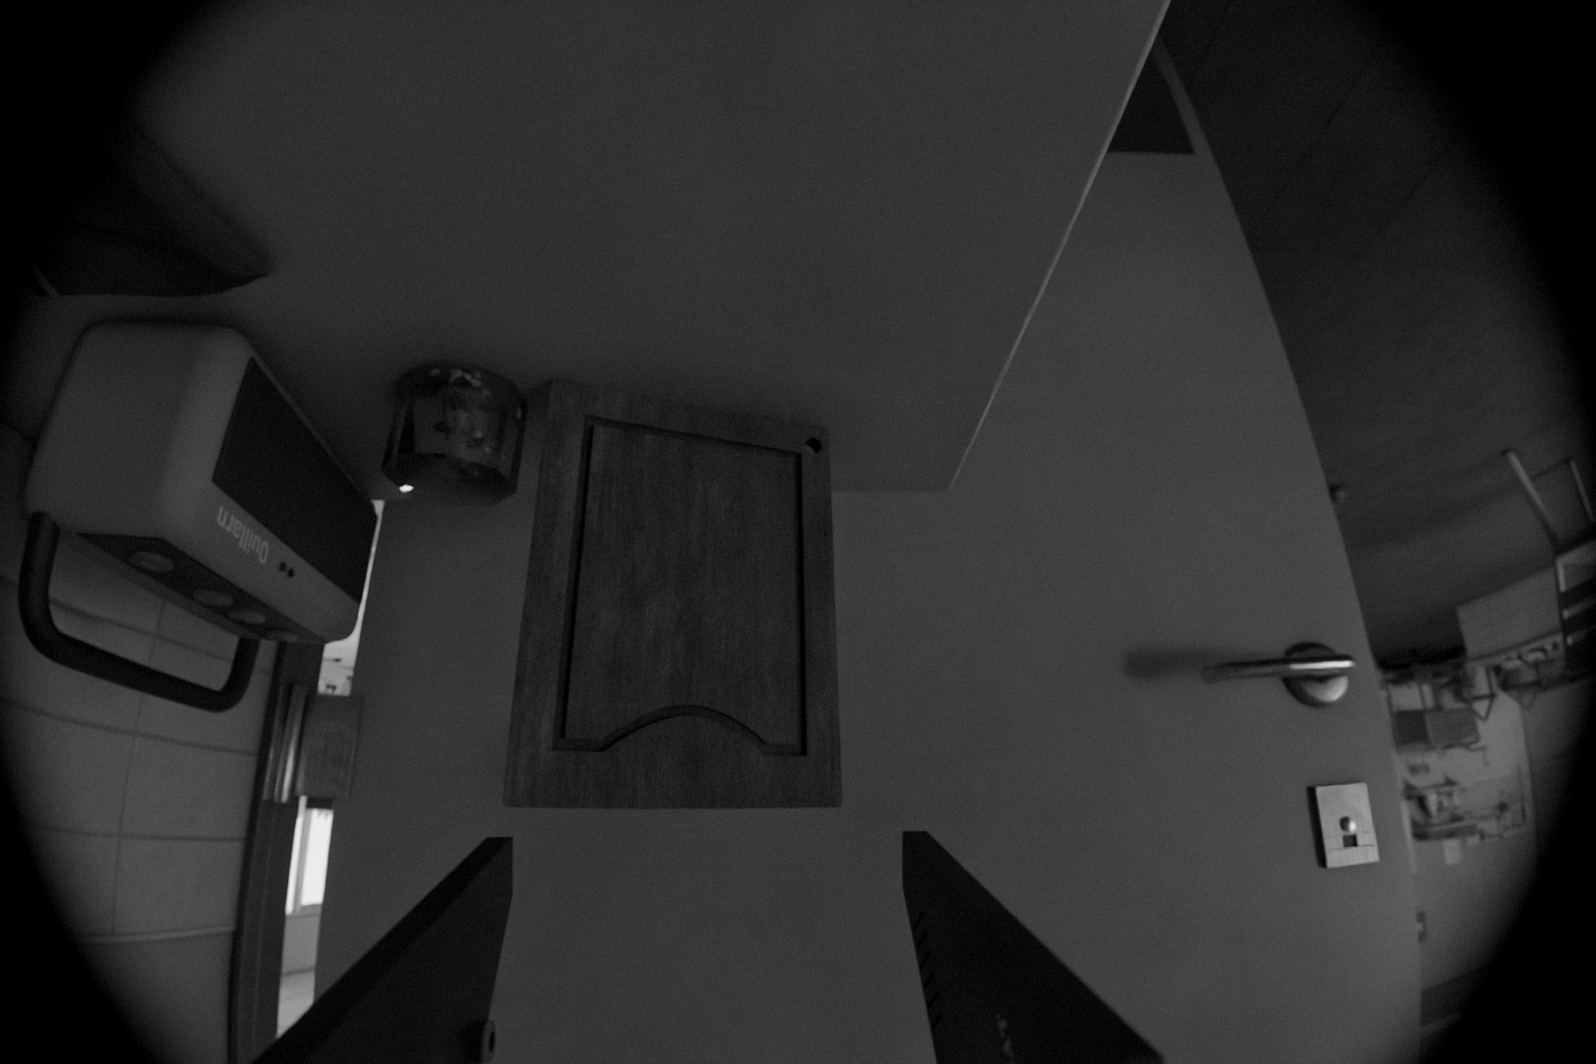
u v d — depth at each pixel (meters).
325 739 0.655
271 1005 0.590
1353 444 2.238
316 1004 0.061
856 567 0.695
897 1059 0.548
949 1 0.180
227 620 0.386
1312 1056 0.523
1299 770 0.608
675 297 0.297
